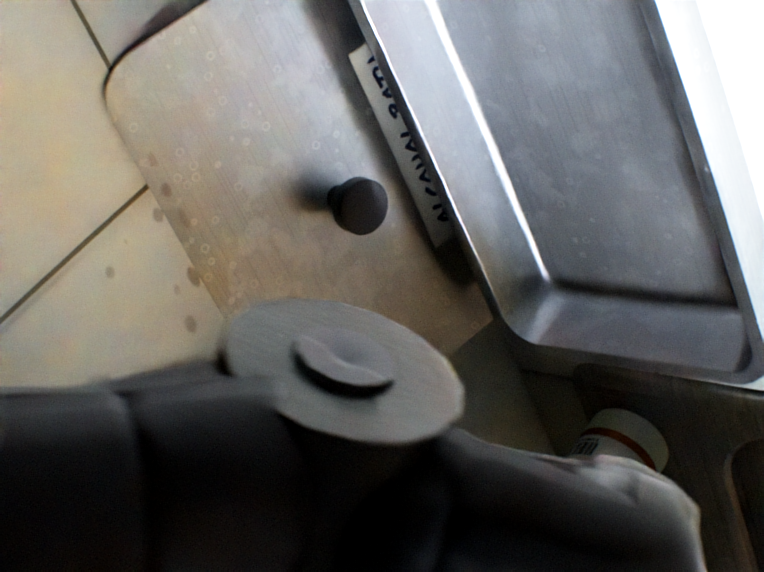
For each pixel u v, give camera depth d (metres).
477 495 0.058
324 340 0.061
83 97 0.605
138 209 0.636
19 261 0.590
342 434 0.056
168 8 0.635
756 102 0.601
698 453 0.804
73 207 0.608
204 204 0.659
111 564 0.051
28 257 0.593
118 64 0.613
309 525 0.058
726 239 0.601
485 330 0.844
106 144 0.618
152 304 0.648
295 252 0.698
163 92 0.630
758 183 0.633
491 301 0.748
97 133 0.613
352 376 0.059
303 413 0.056
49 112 0.593
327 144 0.692
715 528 0.846
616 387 0.810
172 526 0.052
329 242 0.708
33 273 0.596
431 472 0.058
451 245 0.757
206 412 0.054
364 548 0.058
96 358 0.626
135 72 0.619
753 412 0.745
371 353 0.061
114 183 0.624
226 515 0.054
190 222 0.657
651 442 0.805
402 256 0.739
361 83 0.693
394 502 0.057
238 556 0.055
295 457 0.056
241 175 0.667
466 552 0.057
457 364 0.827
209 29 0.635
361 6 0.649
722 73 0.602
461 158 0.709
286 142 0.677
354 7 0.652
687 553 0.058
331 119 0.689
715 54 0.597
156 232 0.645
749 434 0.761
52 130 0.595
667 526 0.058
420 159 0.728
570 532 0.057
